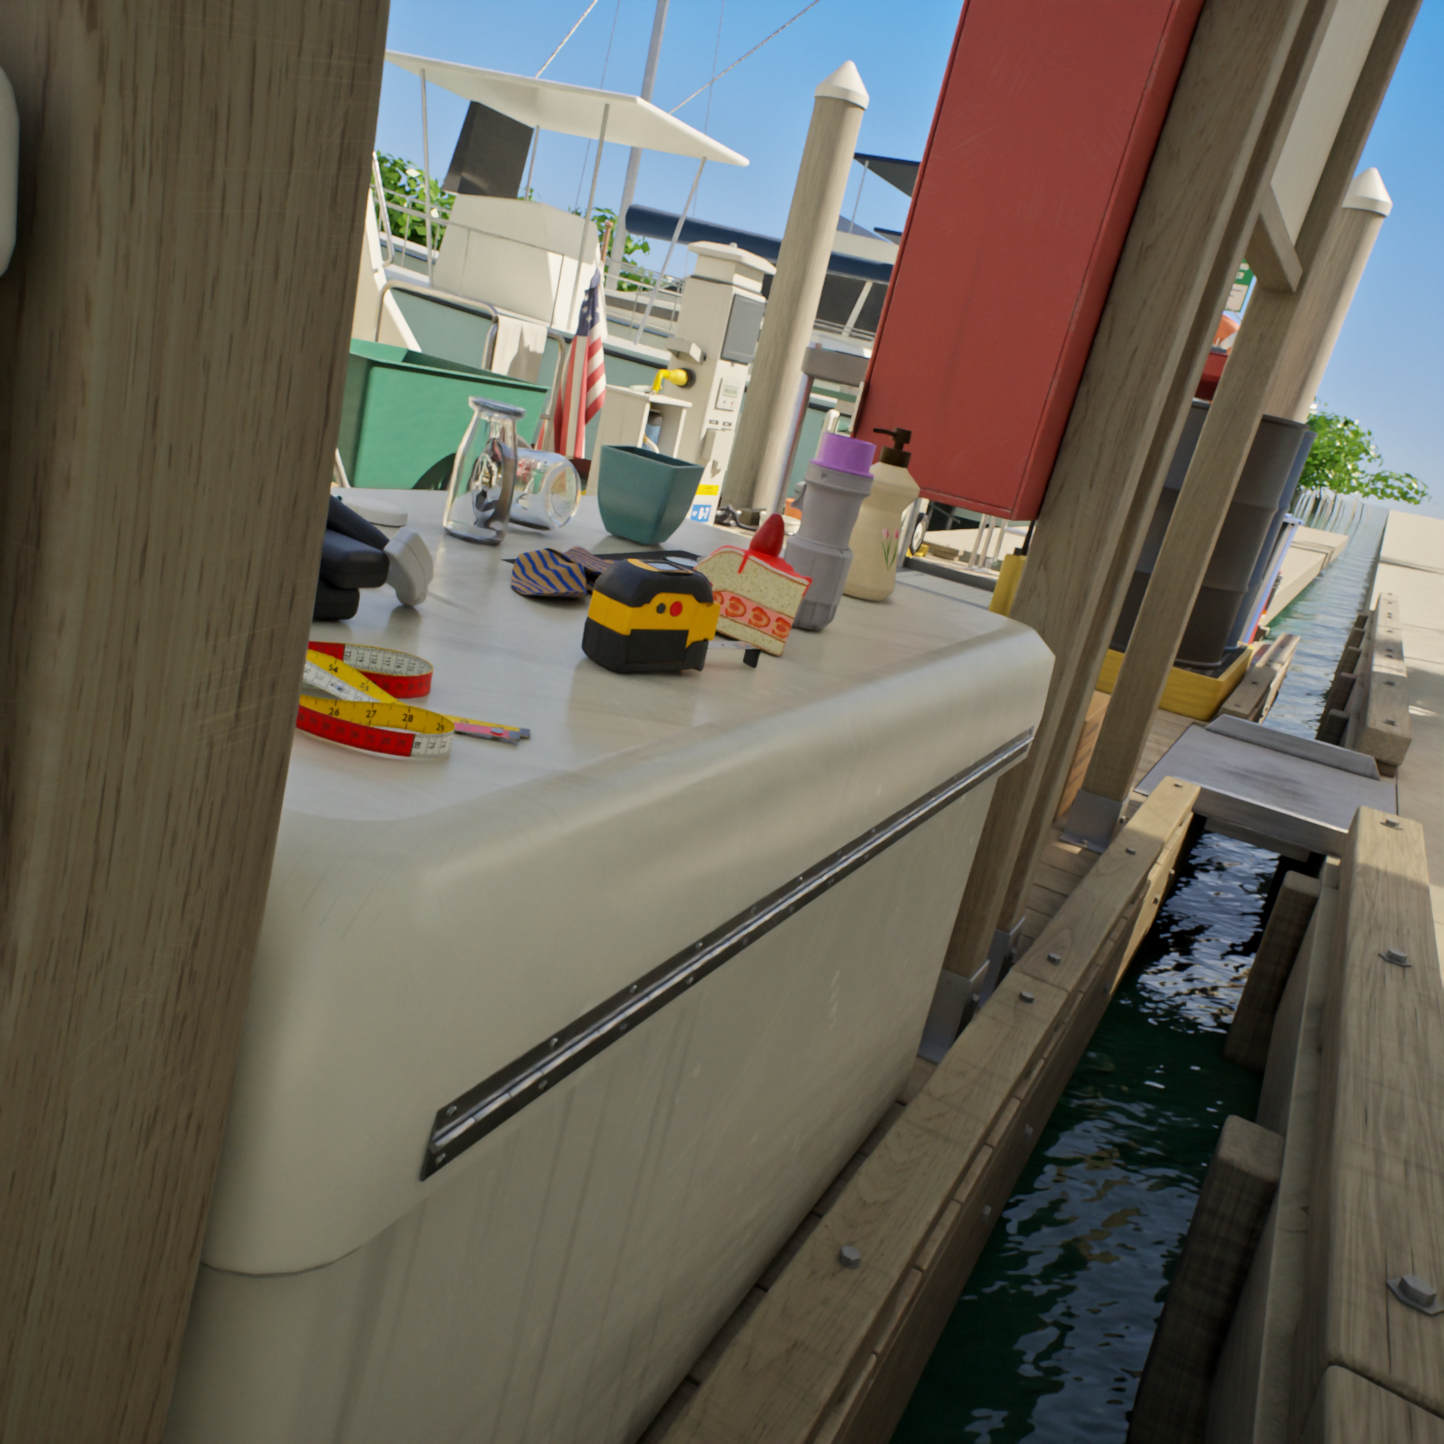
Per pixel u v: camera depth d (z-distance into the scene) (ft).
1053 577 5.475
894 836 3.528
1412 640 29.902
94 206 1.006
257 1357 1.776
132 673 1.158
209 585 1.201
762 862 2.636
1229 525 15.163
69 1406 1.419
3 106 0.951
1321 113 7.492
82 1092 1.275
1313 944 8.591
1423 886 8.598
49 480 1.058
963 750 3.971
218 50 1.054
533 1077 1.963
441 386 11.628
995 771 4.510
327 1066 1.578
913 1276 4.426
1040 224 4.989
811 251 24.793
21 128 1.013
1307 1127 6.133
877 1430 4.545
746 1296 4.140
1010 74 4.972
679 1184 3.072
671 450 18.844
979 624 4.615
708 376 19.077
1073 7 4.857
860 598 4.521
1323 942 8.661
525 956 1.857
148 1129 1.372
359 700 2.129
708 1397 3.380
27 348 1.046
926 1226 4.264
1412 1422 3.615
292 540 1.272
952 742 3.821
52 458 1.053
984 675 4.096
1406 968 7.001
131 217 1.029
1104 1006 8.799
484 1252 2.230
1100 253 4.949
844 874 3.200
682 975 2.386
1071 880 8.682
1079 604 5.445
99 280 1.023
